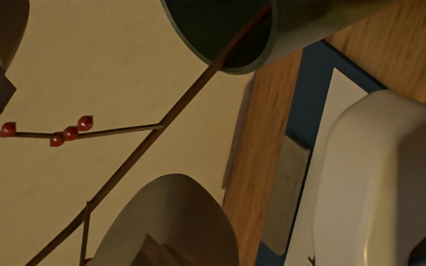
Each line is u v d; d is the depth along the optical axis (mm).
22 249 597
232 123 664
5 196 555
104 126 575
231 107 651
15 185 555
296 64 610
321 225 351
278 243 674
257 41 452
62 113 543
